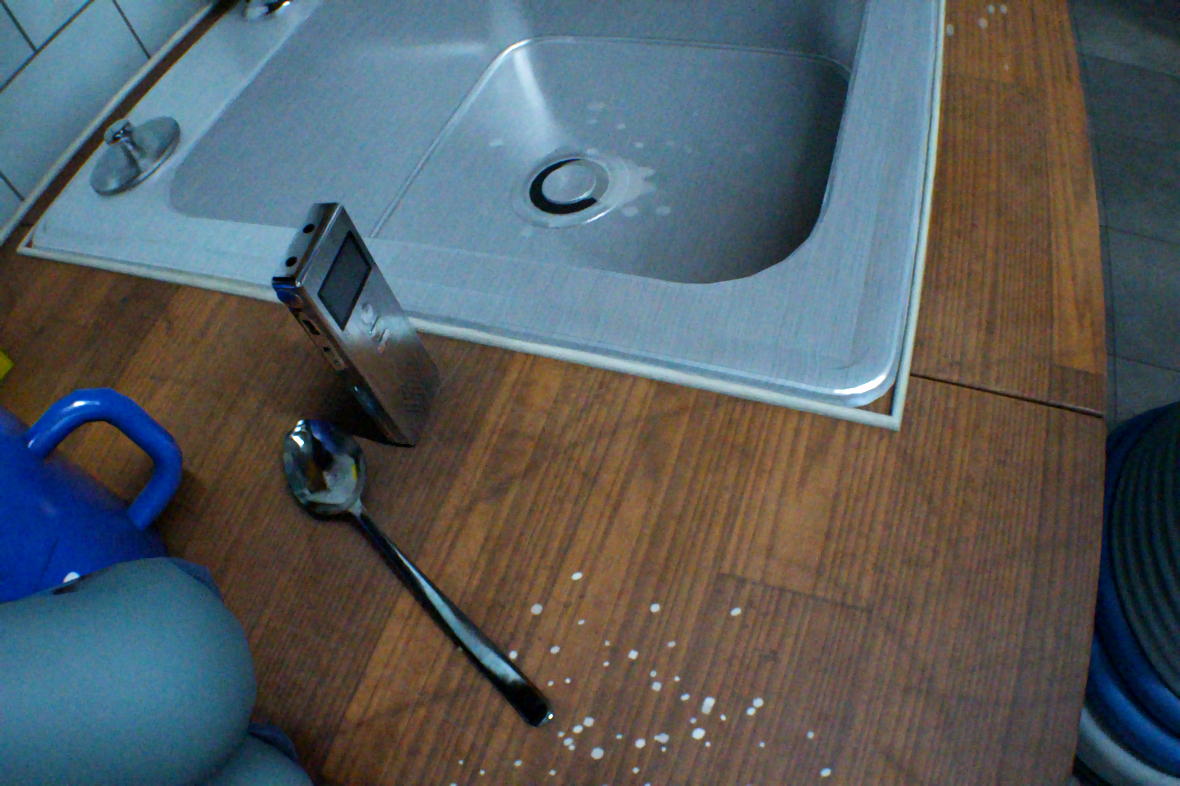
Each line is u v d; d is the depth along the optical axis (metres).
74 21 0.428
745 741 0.196
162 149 0.409
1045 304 0.248
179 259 0.351
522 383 0.274
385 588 0.241
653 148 0.581
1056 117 0.297
